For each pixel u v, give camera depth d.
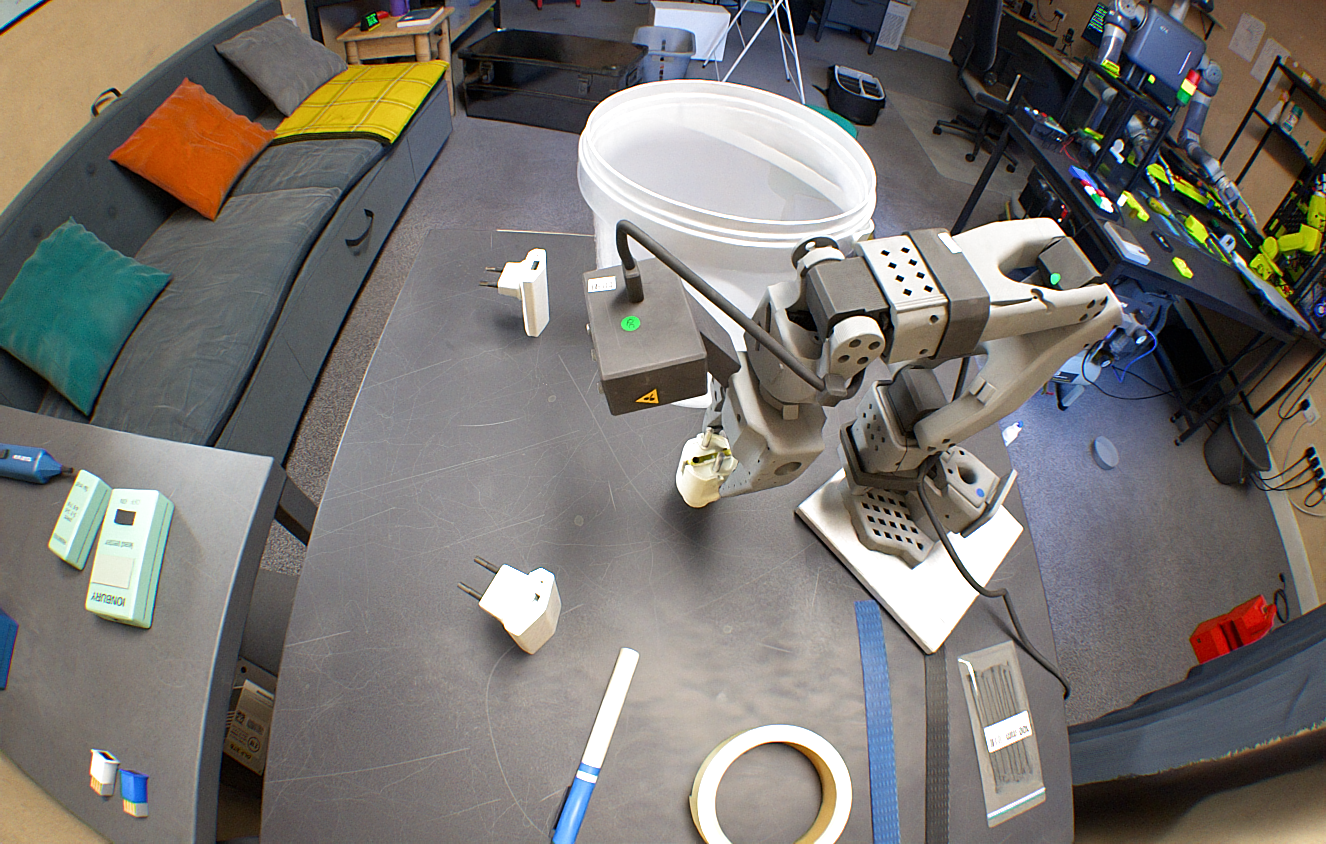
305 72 1.475
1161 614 1.244
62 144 0.785
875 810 0.279
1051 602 1.261
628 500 0.395
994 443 0.465
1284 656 0.297
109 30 0.793
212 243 1.107
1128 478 1.549
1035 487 1.482
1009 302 0.213
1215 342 2.015
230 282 1.039
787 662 0.338
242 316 1.001
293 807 0.233
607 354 0.233
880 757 0.301
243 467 0.346
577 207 1.972
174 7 1.038
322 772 0.253
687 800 0.281
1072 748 0.427
